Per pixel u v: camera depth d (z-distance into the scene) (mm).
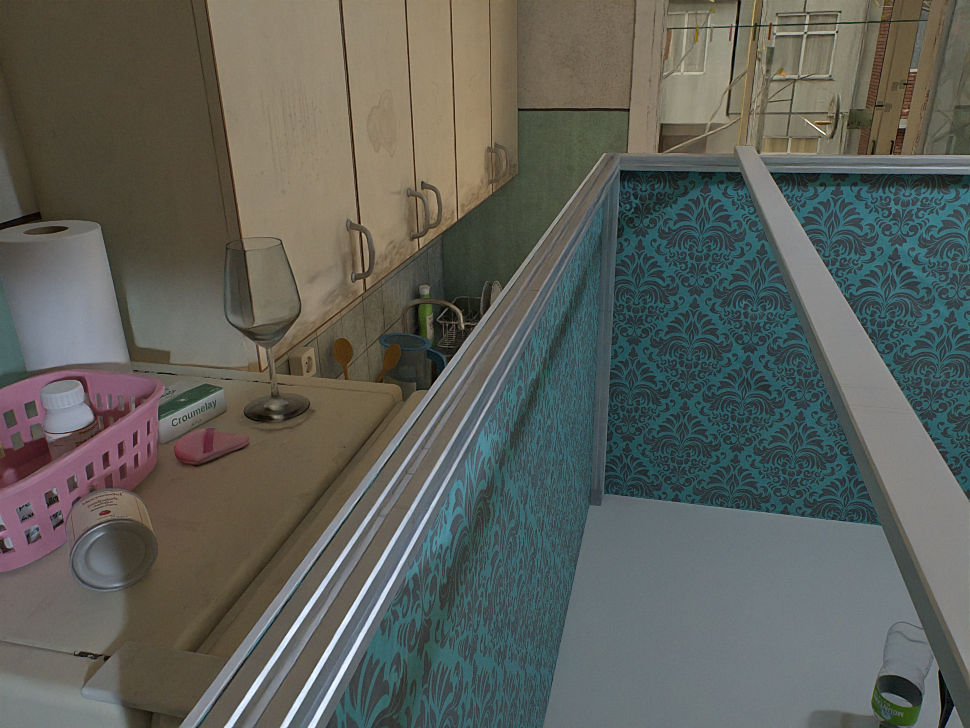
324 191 1259
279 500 763
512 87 2552
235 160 1002
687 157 1512
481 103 2182
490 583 736
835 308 599
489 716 784
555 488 1173
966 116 2370
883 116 3877
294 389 1010
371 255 1367
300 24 1141
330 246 1297
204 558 679
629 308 1690
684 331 1680
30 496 643
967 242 1480
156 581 651
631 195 1595
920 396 1613
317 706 291
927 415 1625
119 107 995
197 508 753
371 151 1436
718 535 1721
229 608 641
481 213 2859
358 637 324
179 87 964
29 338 884
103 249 908
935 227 1483
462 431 465
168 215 1039
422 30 1658
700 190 1559
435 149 1808
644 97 2558
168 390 931
